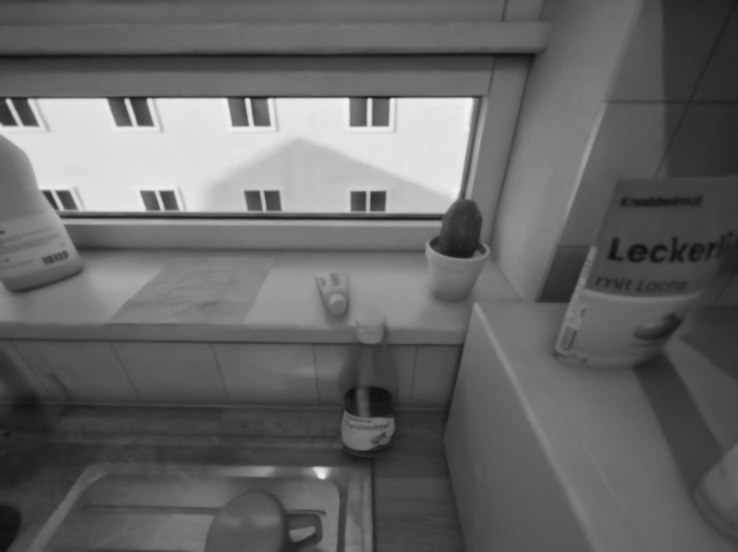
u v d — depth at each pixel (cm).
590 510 17.5
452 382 50.0
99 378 51.2
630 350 24.9
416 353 47.0
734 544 16.2
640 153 32.3
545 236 40.3
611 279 22.2
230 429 50.3
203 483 43.9
